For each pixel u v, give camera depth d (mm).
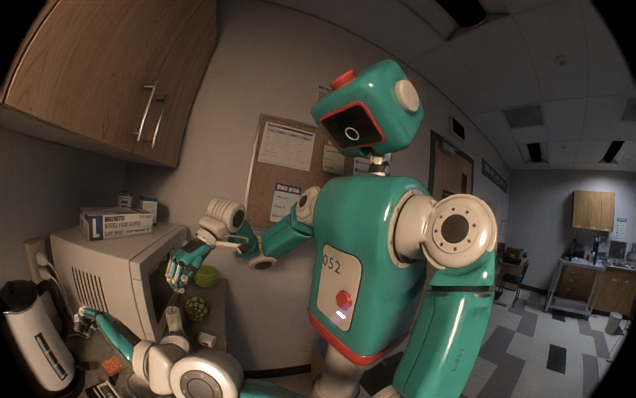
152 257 345
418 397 88
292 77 963
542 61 493
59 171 190
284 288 1009
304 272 1054
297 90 981
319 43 1014
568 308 795
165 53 322
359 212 238
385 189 220
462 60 1021
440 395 83
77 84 85
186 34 379
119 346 67
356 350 220
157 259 376
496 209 2460
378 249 209
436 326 129
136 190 665
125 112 256
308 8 898
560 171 1775
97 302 202
